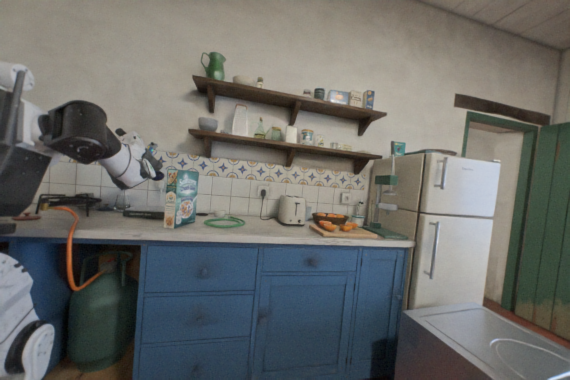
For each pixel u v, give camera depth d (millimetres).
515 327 1084
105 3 1408
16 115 505
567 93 2303
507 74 2214
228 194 1646
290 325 1213
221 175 1626
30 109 550
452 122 2090
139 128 1493
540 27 2084
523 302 2282
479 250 1415
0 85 586
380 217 1711
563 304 2012
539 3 1839
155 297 1039
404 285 1366
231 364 1143
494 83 2181
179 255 1052
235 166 1645
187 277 1067
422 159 1354
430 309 1170
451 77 2057
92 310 1102
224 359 1133
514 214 2447
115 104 1452
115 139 678
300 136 1756
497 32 2151
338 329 1284
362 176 1895
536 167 2269
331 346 1281
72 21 1374
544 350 931
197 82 1398
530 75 2285
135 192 1503
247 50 1623
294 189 1762
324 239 1195
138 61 1468
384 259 1321
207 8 1545
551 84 2364
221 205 1639
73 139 549
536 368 819
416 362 1031
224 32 1579
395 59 1910
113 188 1472
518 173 2443
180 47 1521
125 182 793
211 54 1433
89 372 1150
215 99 1593
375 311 1336
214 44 1569
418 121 2004
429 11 1961
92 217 1174
